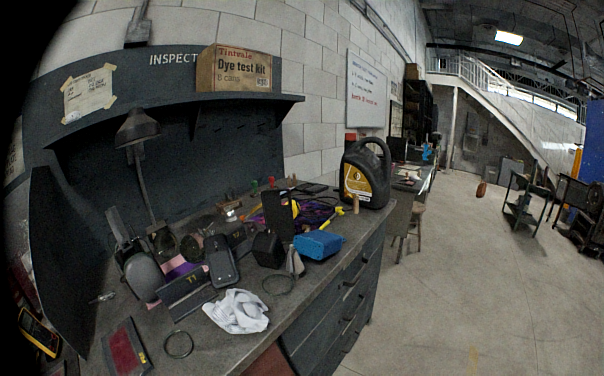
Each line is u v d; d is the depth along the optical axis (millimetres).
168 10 230
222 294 341
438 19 4328
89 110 169
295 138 1152
